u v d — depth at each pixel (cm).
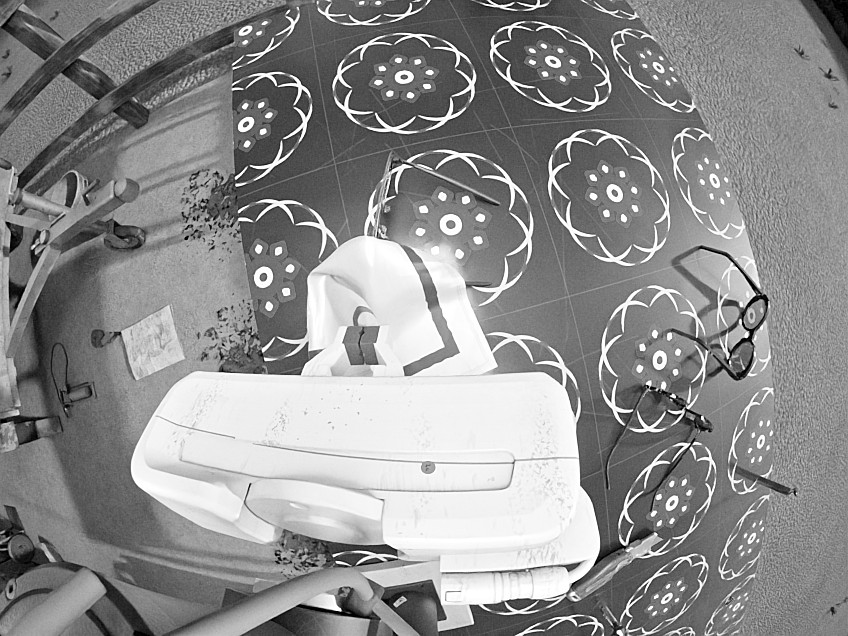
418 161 36.0
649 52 38.2
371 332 17.9
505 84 36.9
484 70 36.9
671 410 35.5
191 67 117.8
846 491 117.6
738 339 36.3
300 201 35.5
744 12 134.9
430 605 29.8
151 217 113.2
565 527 8.6
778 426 117.3
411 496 9.8
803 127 129.2
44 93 115.3
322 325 34.2
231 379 14.3
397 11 37.2
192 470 10.1
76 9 120.0
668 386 35.6
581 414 35.2
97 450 107.2
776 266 121.2
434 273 32.6
